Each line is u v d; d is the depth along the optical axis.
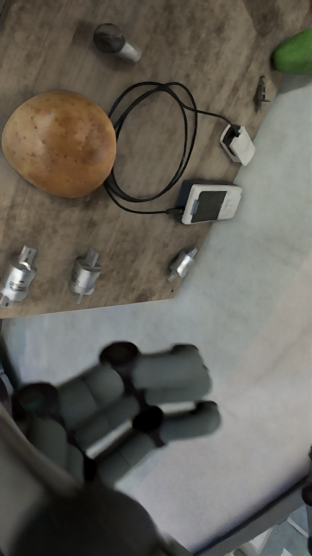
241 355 0.442
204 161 0.364
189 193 0.351
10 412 0.054
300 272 0.384
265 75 0.345
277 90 0.383
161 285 0.465
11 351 1.027
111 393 0.083
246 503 0.425
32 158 0.168
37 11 0.149
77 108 0.167
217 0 0.228
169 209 0.347
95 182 0.202
